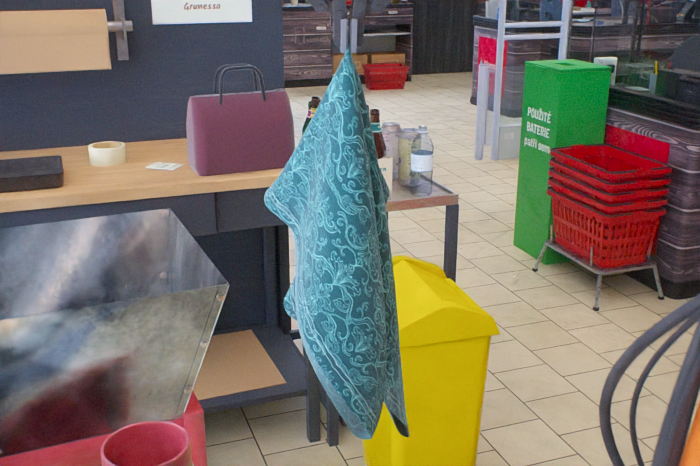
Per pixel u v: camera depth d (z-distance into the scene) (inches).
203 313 60.86
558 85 142.81
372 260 32.81
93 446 67.13
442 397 80.58
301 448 97.03
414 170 92.15
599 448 97.07
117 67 96.81
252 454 95.87
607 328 127.79
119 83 97.45
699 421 15.12
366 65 349.32
